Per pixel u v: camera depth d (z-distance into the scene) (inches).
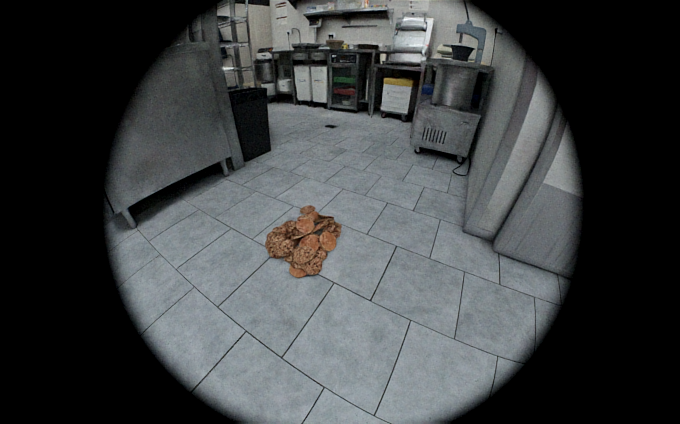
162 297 29.55
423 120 69.16
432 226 45.21
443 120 66.02
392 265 36.66
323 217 44.50
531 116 27.77
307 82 133.05
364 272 35.38
